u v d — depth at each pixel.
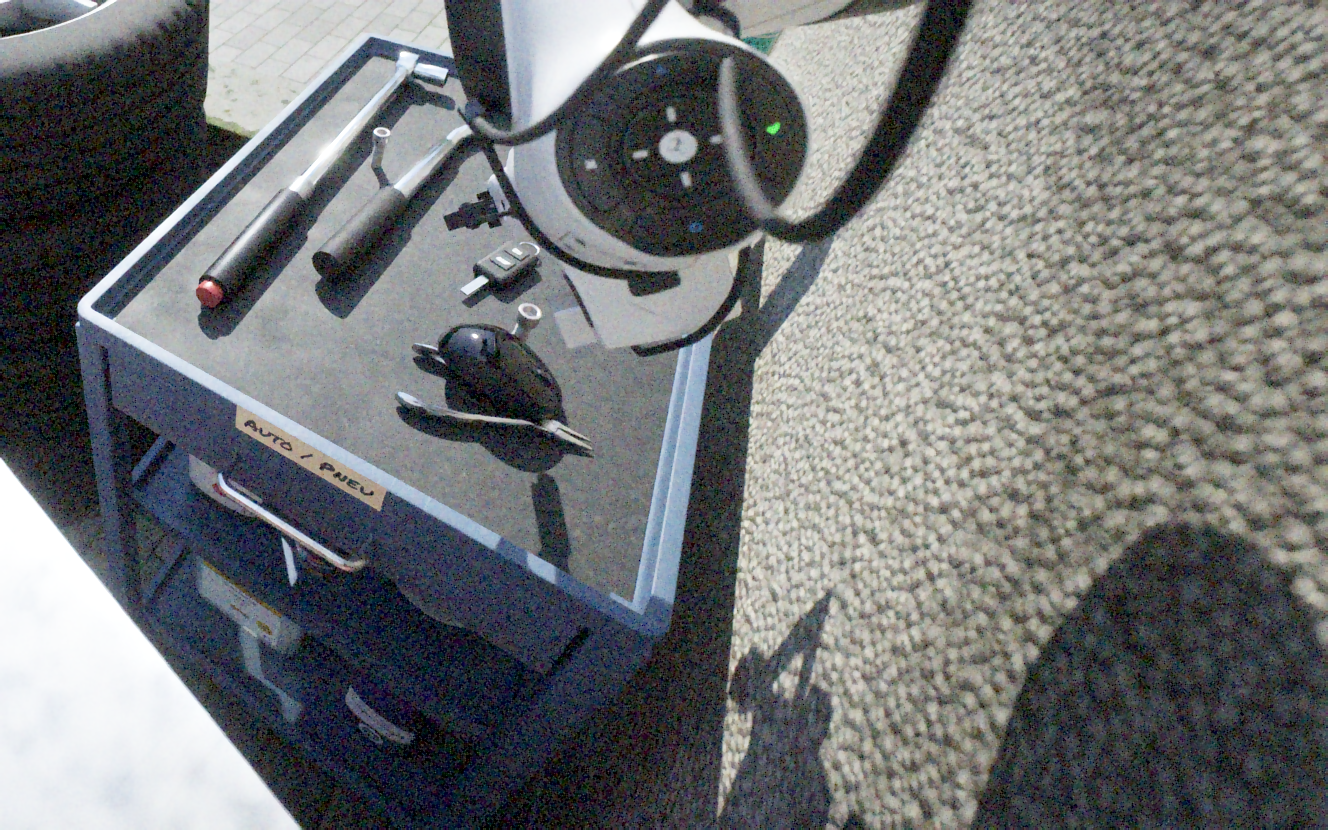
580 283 0.364
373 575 0.800
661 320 0.356
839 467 0.442
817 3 0.267
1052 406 0.296
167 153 1.019
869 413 0.433
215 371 0.607
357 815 0.991
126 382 0.653
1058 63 0.390
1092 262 0.306
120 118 0.845
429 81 0.944
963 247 0.407
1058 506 0.273
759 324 0.699
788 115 0.221
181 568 1.136
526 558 0.464
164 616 1.082
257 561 0.814
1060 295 0.317
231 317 0.654
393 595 0.783
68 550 0.468
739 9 0.270
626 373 0.599
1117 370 0.272
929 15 0.088
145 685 0.408
